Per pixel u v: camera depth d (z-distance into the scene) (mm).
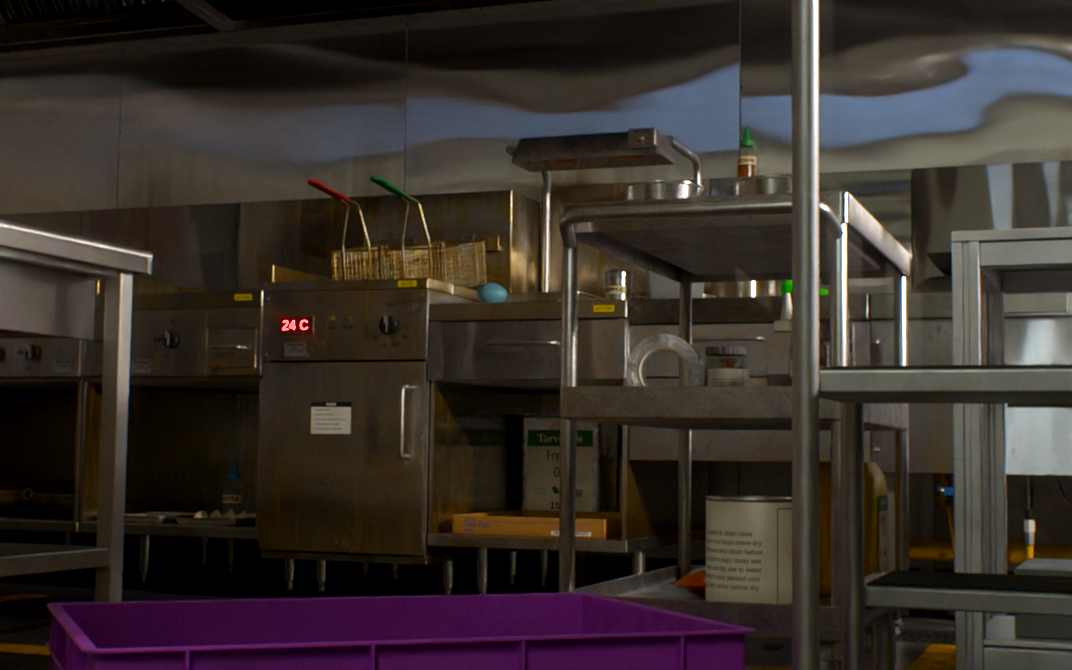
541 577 4747
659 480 4174
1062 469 3540
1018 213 4415
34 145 5801
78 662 1293
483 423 4418
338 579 5047
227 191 5487
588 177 5010
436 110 5222
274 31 5429
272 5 5341
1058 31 4530
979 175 4463
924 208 4510
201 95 5558
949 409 3637
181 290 4961
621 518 4059
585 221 2352
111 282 3064
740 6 4878
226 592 4531
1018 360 3592
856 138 4714
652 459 3884
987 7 4607
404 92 5271
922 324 3676
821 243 2567
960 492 2311
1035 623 2320
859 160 4705
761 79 4834
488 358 4040
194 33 5489
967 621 2299
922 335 3674
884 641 1865
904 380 1417
